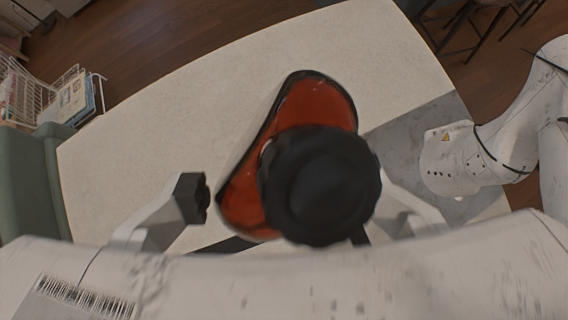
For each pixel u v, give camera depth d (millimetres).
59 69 1618
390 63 551
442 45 1023
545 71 177
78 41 1657
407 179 484
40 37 1772
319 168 53
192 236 507
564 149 150
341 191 53
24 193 593
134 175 545
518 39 1344
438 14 1423
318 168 53
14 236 490
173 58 1491
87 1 1660
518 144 242
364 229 483
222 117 555
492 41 1354
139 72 1498
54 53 1675
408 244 52
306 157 52
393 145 501
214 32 1504
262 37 590
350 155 54
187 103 570
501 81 1290
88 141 578
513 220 52
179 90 579
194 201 84
